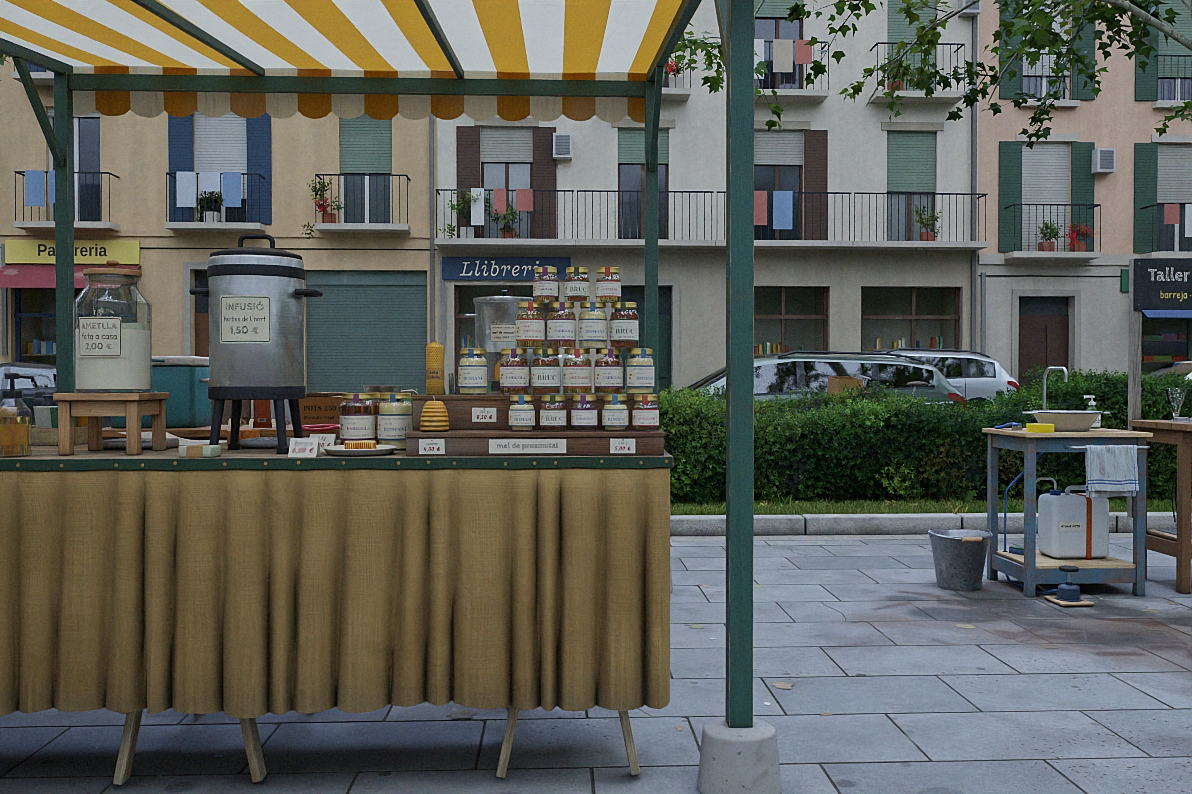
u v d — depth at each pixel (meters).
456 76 5.048
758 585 5.164
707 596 4.917
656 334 5.002
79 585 2.510
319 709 2.528
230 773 2.716
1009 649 3.953
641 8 3.691
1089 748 2.895
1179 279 5.384
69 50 4.509
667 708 3.247
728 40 2.576
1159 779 2.671
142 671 2.529
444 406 2.653
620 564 2.570
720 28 2.799
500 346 4.593
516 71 5.041
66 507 2.525
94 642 2.518
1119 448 4.826
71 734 3.013
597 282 2.789
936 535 5.065
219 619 2.545
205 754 2.852
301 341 2.760
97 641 2.522
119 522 2.523
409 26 4.011
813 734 3.010
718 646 4.000
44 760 2.807
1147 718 3.152
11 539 2.518
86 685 2.512
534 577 2.570
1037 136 13.675
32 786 2.628
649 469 2.598
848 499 7.663
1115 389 7.789
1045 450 4.894
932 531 5.232
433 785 2.634
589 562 2.564
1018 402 8.010
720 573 5.502
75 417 3.080
